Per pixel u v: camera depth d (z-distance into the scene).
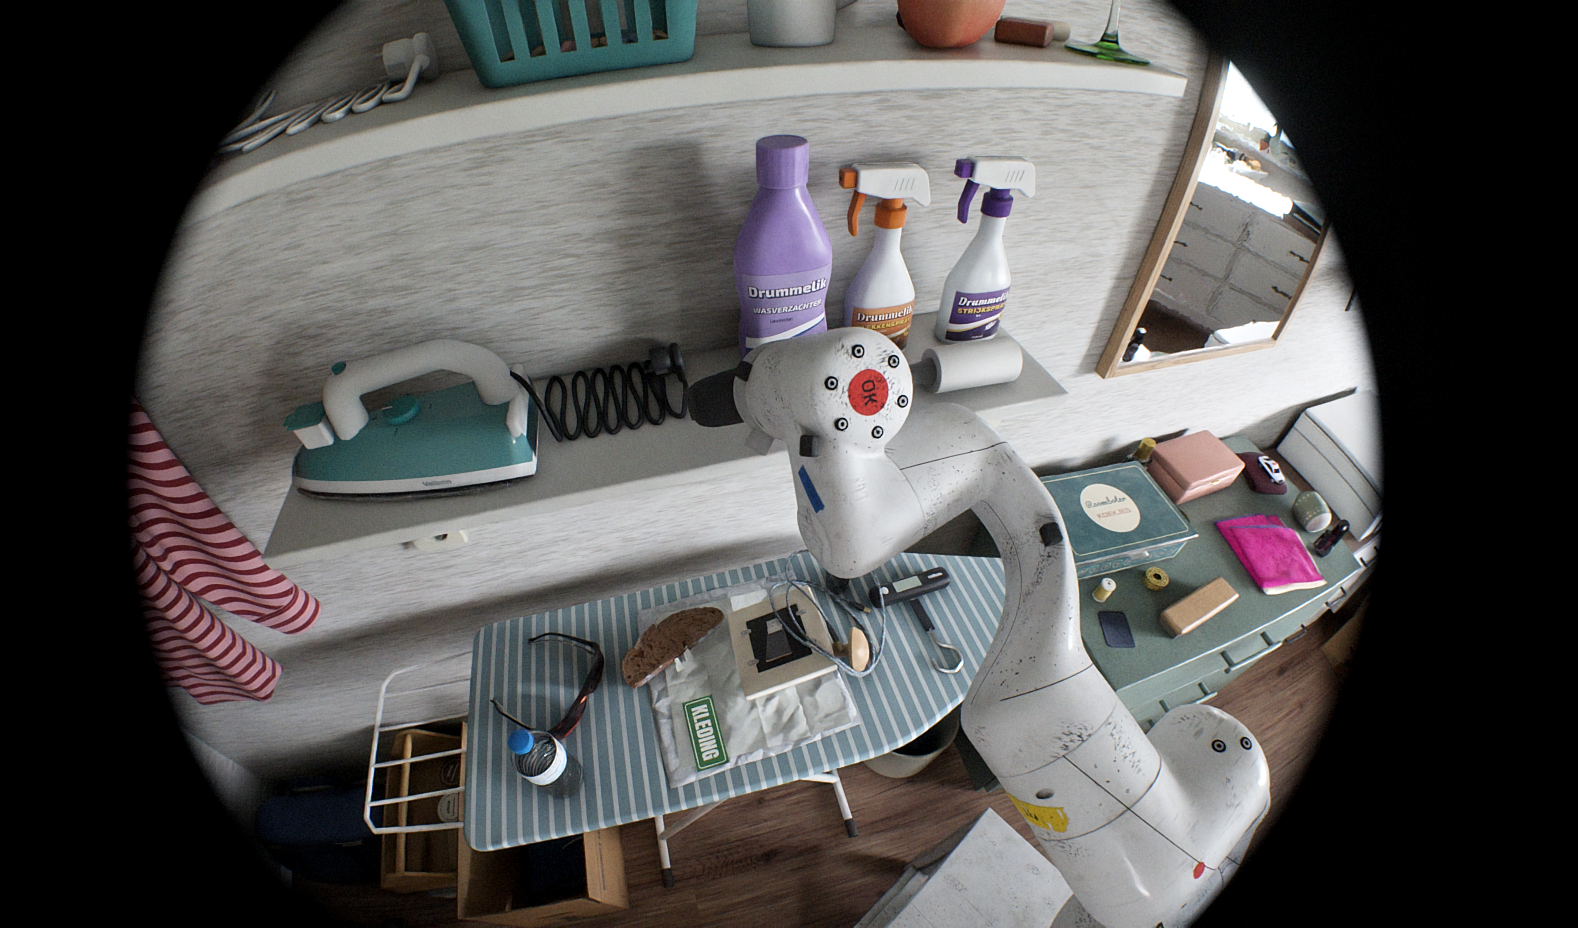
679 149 0.527
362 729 1.207
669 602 0.902
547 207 0.534
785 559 0.951
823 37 0.378
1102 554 0.906
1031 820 0.277
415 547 0.825
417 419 0.511
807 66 0.323
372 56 0.397
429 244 0.527
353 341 0.575
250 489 0.668
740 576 0.931
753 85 0.324
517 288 0.586
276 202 0.453
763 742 0.742
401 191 0.485
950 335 0.674
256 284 0.498
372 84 0.414
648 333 0.667
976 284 0.623
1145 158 0.643
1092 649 0.870
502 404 0.520
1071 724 0.263
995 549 1.121
